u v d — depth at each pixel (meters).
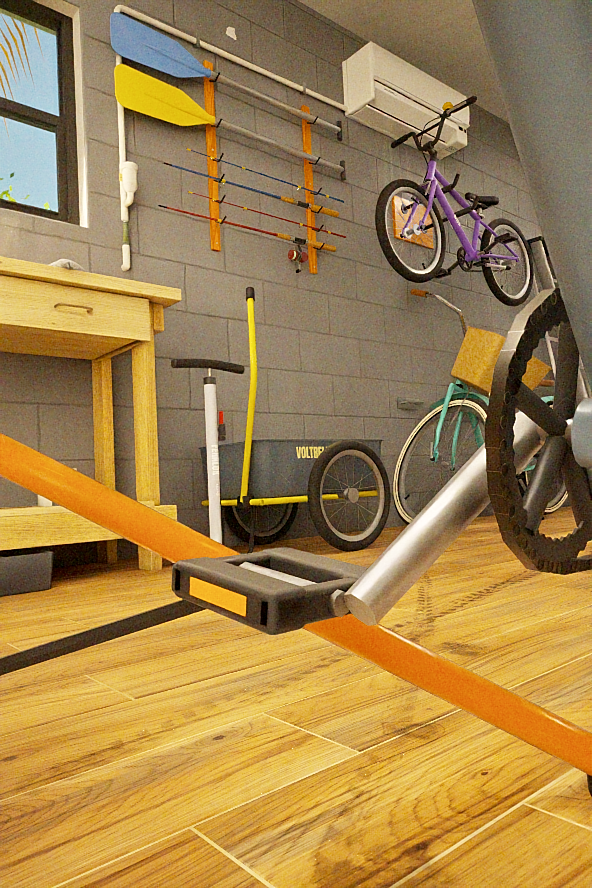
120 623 0.494
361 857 0.435
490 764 0.565
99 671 0.918
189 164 2.734
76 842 0.472
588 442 0.365
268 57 3.064
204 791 0.539
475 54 3.691
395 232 3.548
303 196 3.144
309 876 0.417
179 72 2.659
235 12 2.956
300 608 0.323
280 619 0.314
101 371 2.318
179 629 1.163
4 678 0.906
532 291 4.469
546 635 0.999
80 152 2.475
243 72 2.960
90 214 2.433
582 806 0.489
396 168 3.617
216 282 2.777
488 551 2.120
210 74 2.747
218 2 2.897
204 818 0.496
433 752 0.594
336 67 3.361
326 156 3.266
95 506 0.488
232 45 2.930
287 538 2.924
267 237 2.979
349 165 3.371
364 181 3.437
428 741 0.619
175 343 2.625
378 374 3.397
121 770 0.588
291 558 0.399
